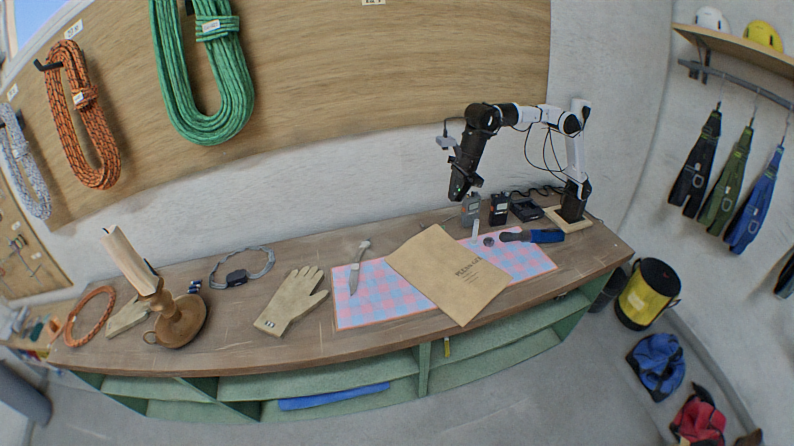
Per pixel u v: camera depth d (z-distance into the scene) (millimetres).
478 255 716
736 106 429
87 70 335
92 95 338
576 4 558
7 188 316
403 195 895
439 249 745
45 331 519
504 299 591
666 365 728
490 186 957
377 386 961
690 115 720
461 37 597
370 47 576
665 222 1049
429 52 612
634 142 998
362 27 539
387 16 532
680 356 747
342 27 529
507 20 576
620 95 813
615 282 1193
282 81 577
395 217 913
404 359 787
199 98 533
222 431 866
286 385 722
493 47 626
